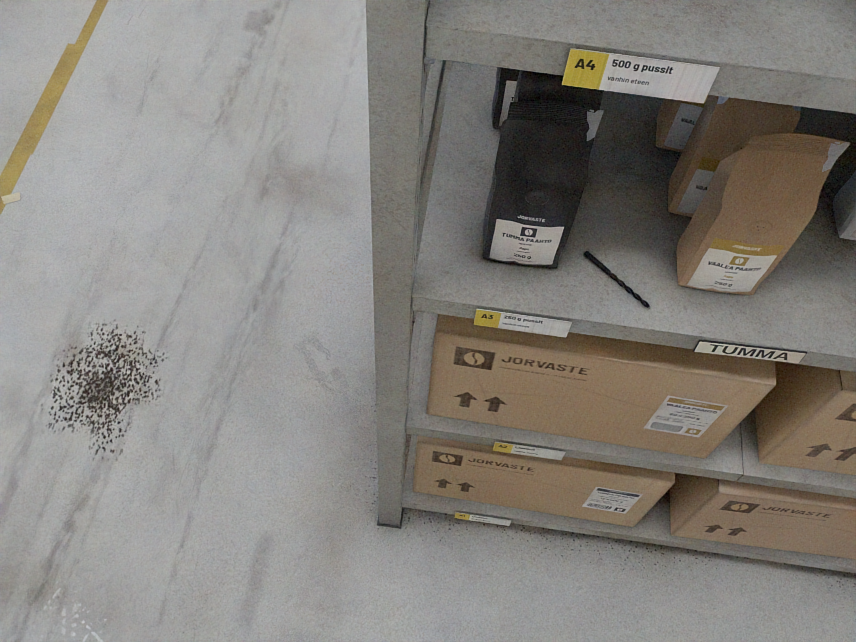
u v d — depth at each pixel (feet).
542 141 2.435
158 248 6.205
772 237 2.567
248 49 7.287
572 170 2.483
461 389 3.561
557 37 1.822
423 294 2.827
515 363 3.280
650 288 2.881
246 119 6.881
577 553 5.207
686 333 2.797
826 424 3.375
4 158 6.564
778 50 1.833
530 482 4.417
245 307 5.986
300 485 5.346
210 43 7.303
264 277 6.120
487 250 2.847
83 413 5.525
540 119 2.395
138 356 5.753
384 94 2.016
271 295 6.046
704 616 5.050
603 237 2.981
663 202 3.073
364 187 6.581
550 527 4.851
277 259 6.204
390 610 4.986
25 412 5.510
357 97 7.060
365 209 6.473
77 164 6.567
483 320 2.868
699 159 2.771
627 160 3.168
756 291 2.894
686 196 2.932
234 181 6.552
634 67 1.830
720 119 2.624
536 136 2.425
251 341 5.850
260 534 5.178
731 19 1.877
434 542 5.201
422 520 5.268
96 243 6.203
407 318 2.945
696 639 4.981
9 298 5.936
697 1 1.902
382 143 2.169
